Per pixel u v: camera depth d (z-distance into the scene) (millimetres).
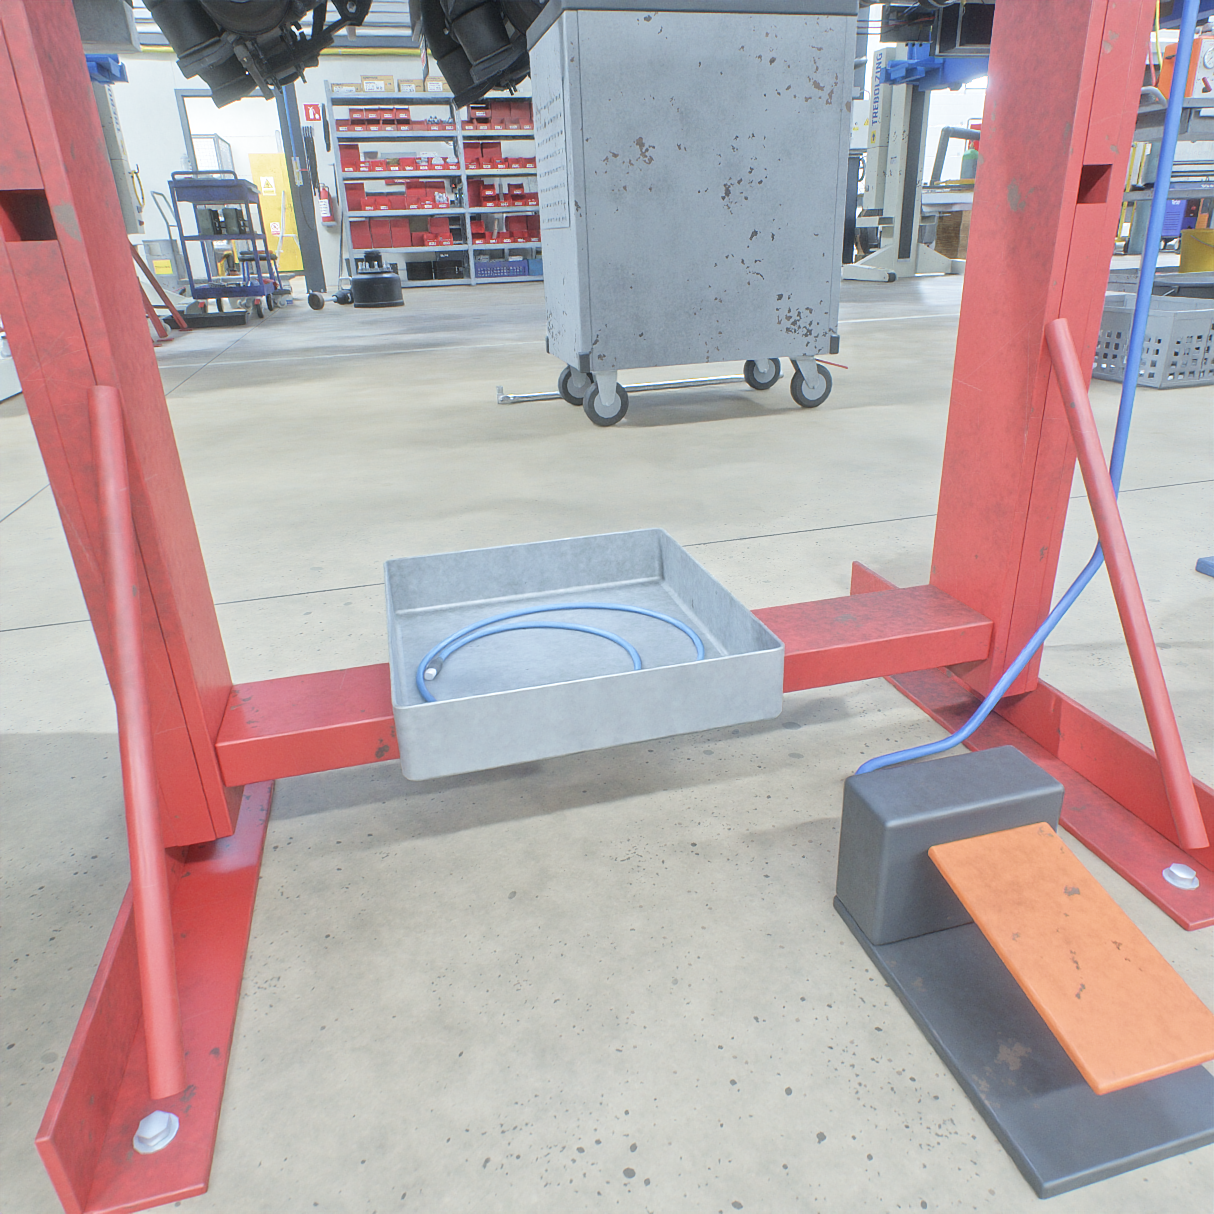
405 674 731
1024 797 587
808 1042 552
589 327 2190
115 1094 522
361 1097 528
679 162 2100
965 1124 499
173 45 3988
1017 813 590
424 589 849
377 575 1358
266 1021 583
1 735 945
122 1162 487
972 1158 480
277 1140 505
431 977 612
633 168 2079
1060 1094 501
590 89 1992
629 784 818
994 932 512
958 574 838
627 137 2050
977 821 583
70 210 498
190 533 663
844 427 2231
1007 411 742
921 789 595
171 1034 469
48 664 1105
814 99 2127
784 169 2170
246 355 4229
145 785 490
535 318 5575
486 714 581
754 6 2011
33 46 468
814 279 2295
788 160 2165
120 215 590
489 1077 538
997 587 785
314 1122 514
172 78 10090
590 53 1965
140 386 581
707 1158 486
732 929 644
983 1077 512
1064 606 778
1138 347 707
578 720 601
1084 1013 471
